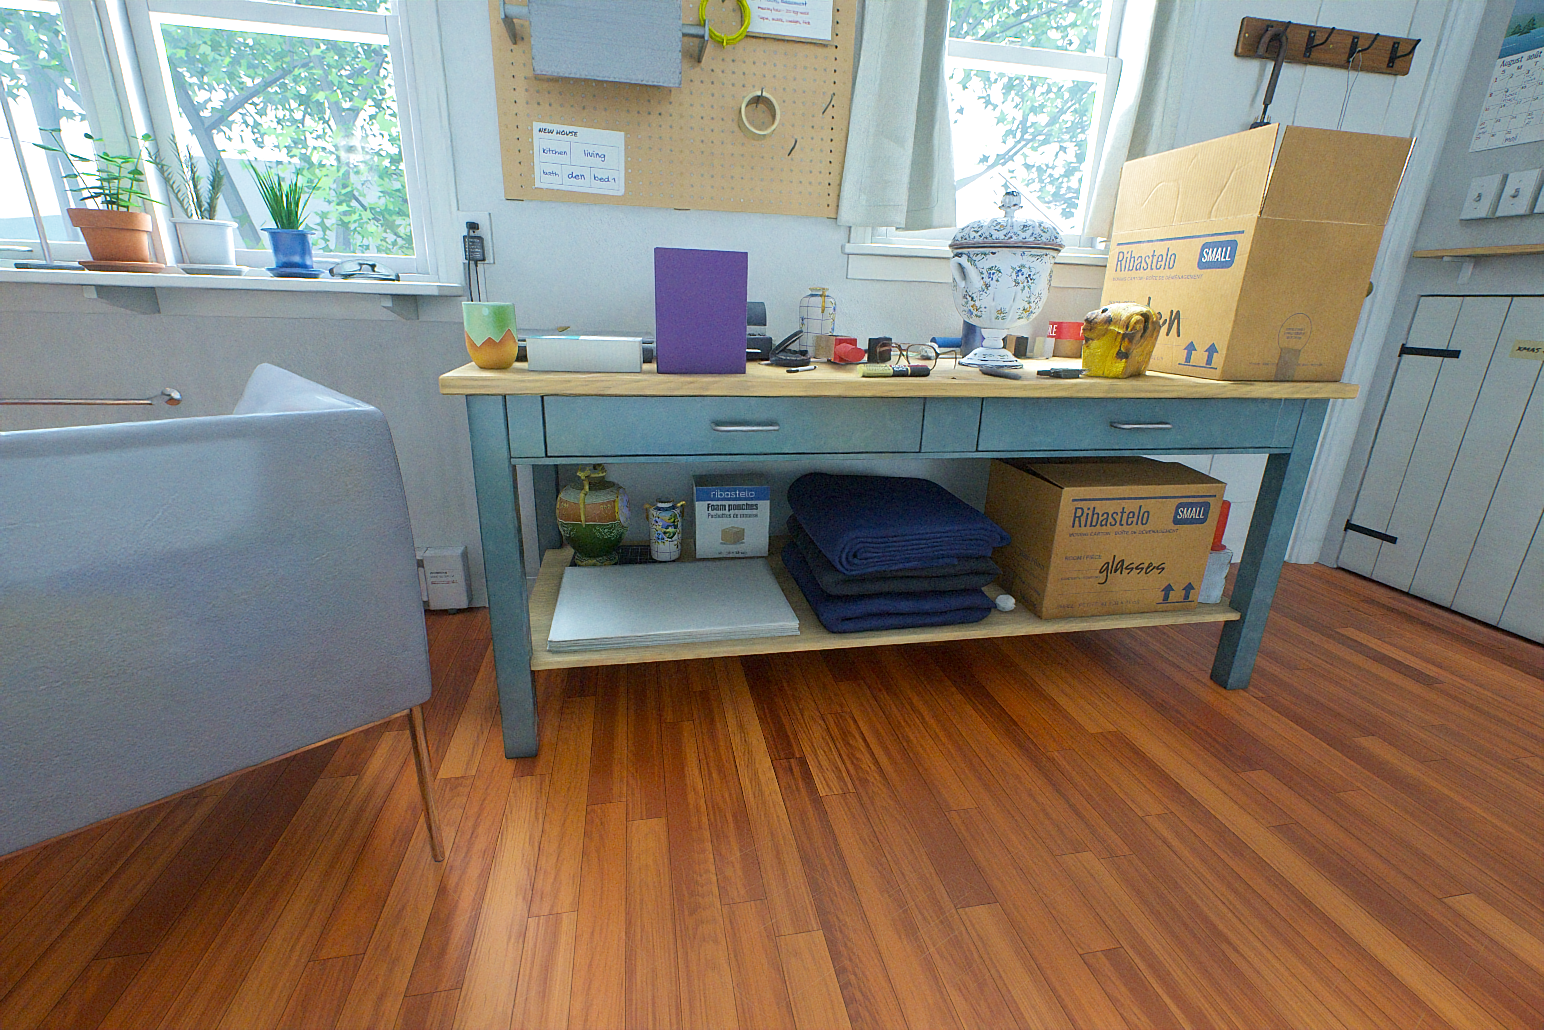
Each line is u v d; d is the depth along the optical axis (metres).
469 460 1.824
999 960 0.947
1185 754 1.403
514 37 1.510
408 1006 0.861
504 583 1.207
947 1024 0.860
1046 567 1.502
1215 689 1.649
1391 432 2.275
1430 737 1.487
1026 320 1.466
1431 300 2.149
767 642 1.389
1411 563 2.229
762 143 1.698
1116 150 1.773
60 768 0.712
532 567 1.951
